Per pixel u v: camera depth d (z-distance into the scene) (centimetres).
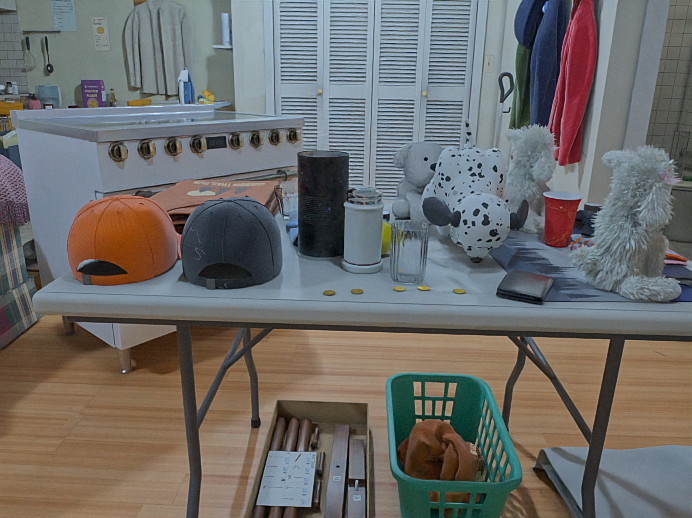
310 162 101.3
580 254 92.5
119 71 493.6
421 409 189.4
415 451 150.1
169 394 195.3
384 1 399.6
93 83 484.7
